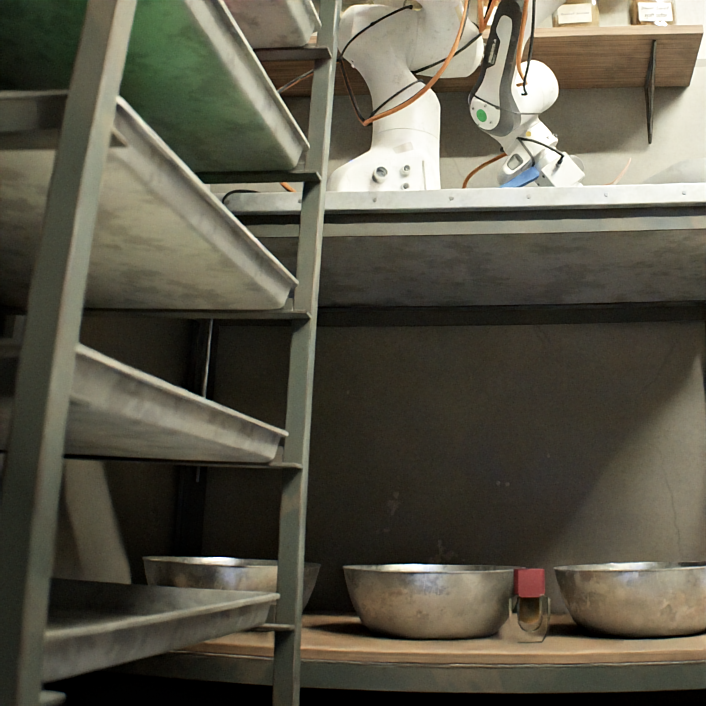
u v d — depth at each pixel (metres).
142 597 0.955
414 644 1.162
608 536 1.700
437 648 1.123
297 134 1.124
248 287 0.983
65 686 1.257
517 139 1.683
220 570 1.216
